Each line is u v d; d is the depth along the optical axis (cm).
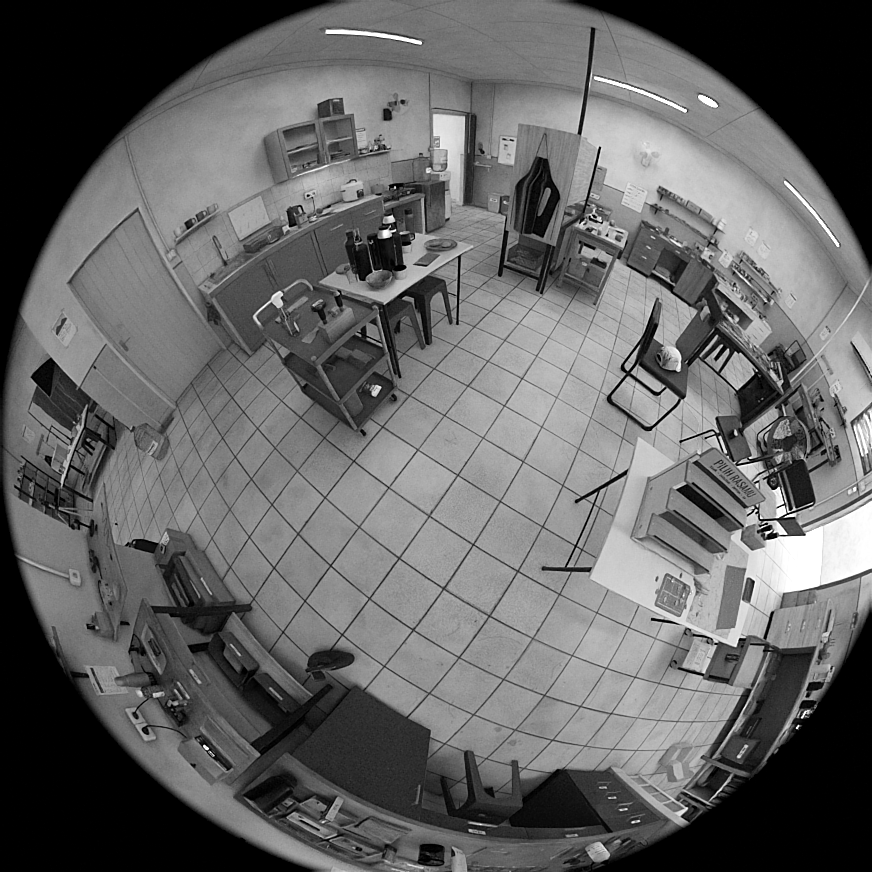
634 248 277.0
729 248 173.2
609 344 214.9
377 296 121.2
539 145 112.5
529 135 107.3
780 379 108.9
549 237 186.8
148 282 94.1
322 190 190.4
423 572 132.4
